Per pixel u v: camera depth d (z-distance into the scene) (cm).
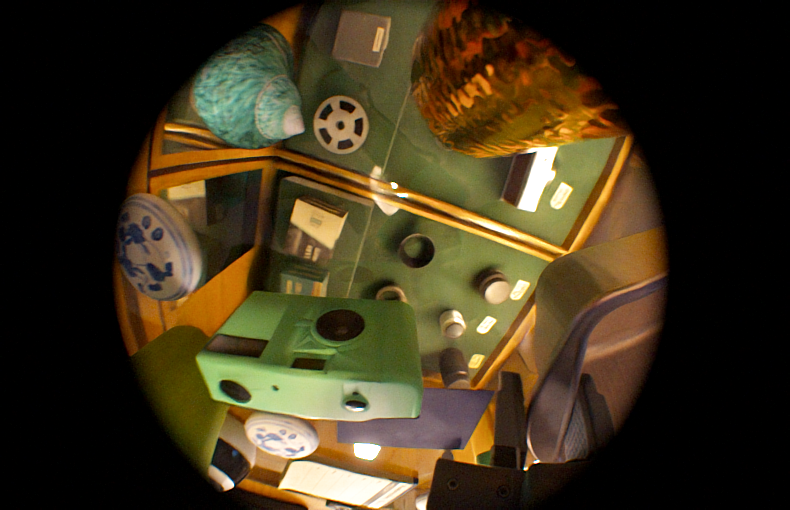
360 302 15.3
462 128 8.6
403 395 10.9
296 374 10.4
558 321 11.2
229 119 8.2
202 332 16.9
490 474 7.8
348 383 10.6
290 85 8.8
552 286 12.2
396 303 15.4
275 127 9.0
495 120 6.6
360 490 27.4
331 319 13.6
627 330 16.9
